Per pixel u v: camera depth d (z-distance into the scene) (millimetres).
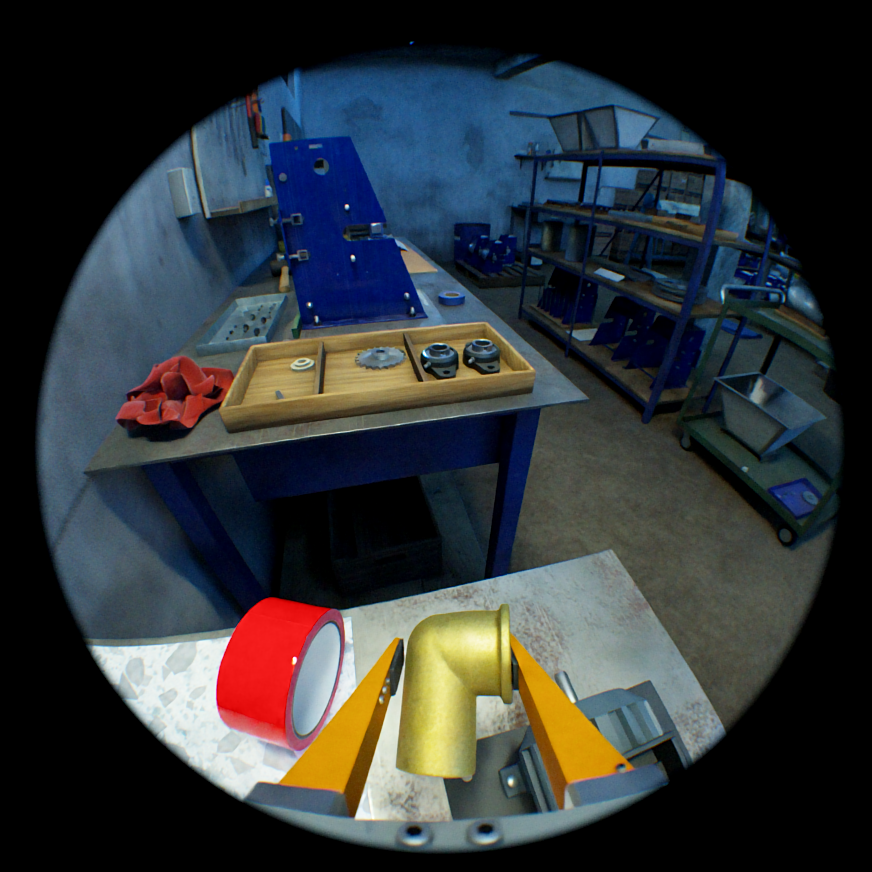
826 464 1706
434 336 693
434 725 131
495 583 408
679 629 1081
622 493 1585
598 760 76
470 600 392
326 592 1009
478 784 253
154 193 637
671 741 165
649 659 332
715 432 1744
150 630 508
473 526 1448
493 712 302
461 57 3978
